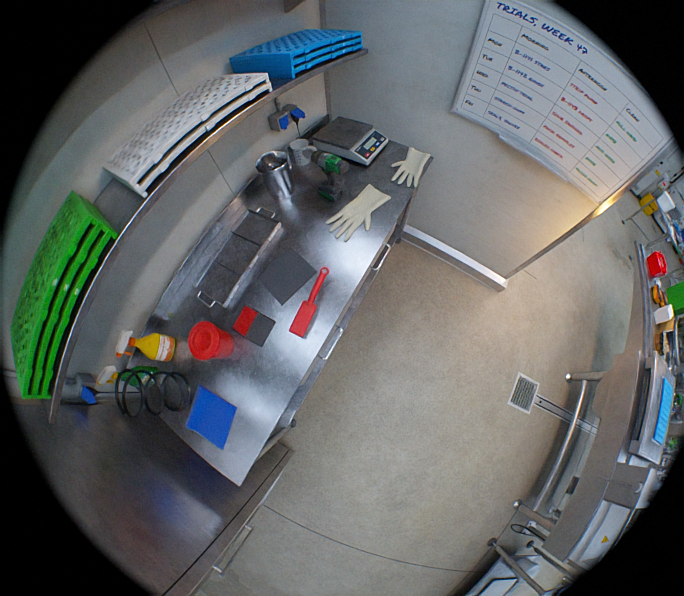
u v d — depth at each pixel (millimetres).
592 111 387
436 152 1079
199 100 371
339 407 1526
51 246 212
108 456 361
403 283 1810
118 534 166
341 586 989
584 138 505
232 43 407
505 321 1727
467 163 1033
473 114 759
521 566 731
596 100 337
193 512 431
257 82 402
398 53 647
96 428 404
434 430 1475
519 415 1485
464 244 1632
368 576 1039
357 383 1580
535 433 1426
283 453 1234
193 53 335
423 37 529
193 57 347
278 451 1224
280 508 1260
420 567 1062
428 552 1120
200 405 678
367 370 1609
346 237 887
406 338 1681
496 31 361
